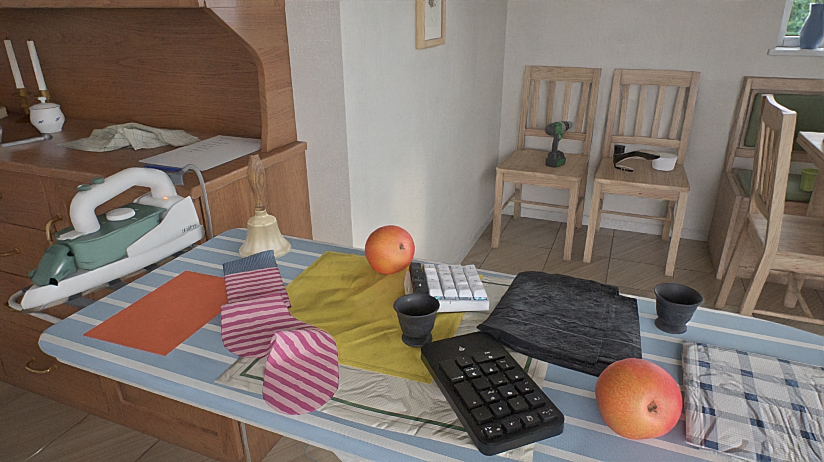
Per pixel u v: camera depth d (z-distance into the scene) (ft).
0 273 5.237
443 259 8.263
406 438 1.607
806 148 6.785
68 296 2.461
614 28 9.189
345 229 5.286
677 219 8.293
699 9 8.632
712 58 8.810
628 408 1.476
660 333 2.105
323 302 2.330
